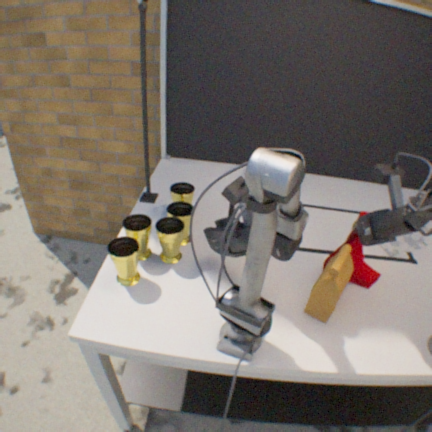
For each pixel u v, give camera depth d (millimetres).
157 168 1414
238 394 1158
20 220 2247
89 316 775
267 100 1301
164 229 954
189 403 1115
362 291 910
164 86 1290
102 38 1333
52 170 1802
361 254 877
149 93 1474
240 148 1445
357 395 1161
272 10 1088
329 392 1174
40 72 1451
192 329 775
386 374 692
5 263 1887
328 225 1165
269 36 1147
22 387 1279
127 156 1692
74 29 1314
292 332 786
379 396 1155
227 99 1317
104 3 1237
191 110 1362
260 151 485
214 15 1121
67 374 1371
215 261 975
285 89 1265
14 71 1455
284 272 957
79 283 1830
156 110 1521
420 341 768
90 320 766
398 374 691
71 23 1298
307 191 1350
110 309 800
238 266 965
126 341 730
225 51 1200
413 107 1229
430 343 749
